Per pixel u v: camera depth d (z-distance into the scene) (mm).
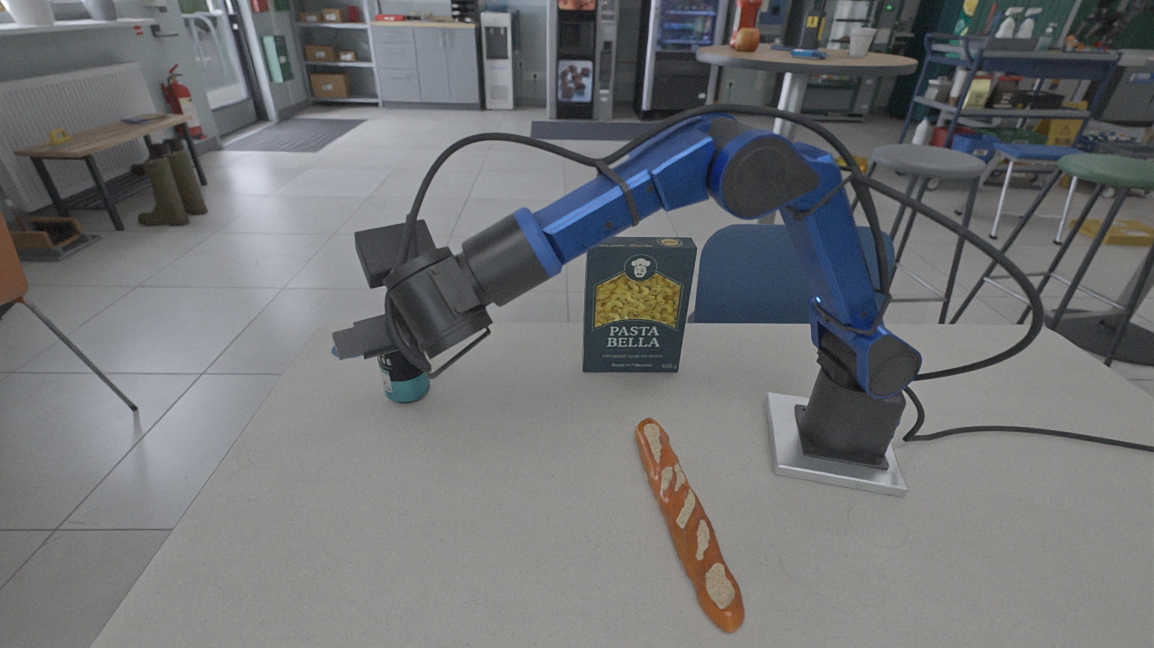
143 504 1435
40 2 2845
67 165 3076
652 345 731
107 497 1452
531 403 693
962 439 656
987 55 3500
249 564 490
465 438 636
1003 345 841
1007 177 3162
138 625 441
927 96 4060
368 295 2446
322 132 5189
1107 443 652
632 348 732
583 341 736
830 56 1657
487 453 616
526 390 715
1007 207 3766
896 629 454
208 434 1665
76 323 2184
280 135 5041
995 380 762
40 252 2672
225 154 4414
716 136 395
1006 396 731
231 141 4787
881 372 525
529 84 6577
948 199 3886
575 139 5183
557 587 479
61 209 2930
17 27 2707
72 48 3218
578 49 5601
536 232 384
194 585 472
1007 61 3813
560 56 5634
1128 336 2254
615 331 717
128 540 1342
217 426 1696
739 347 817
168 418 1722
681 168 381
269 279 2555
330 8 6089
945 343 842
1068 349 836
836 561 508
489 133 440
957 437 659
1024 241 3223
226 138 4861
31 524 1374
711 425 666
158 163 2897
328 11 5863
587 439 639
